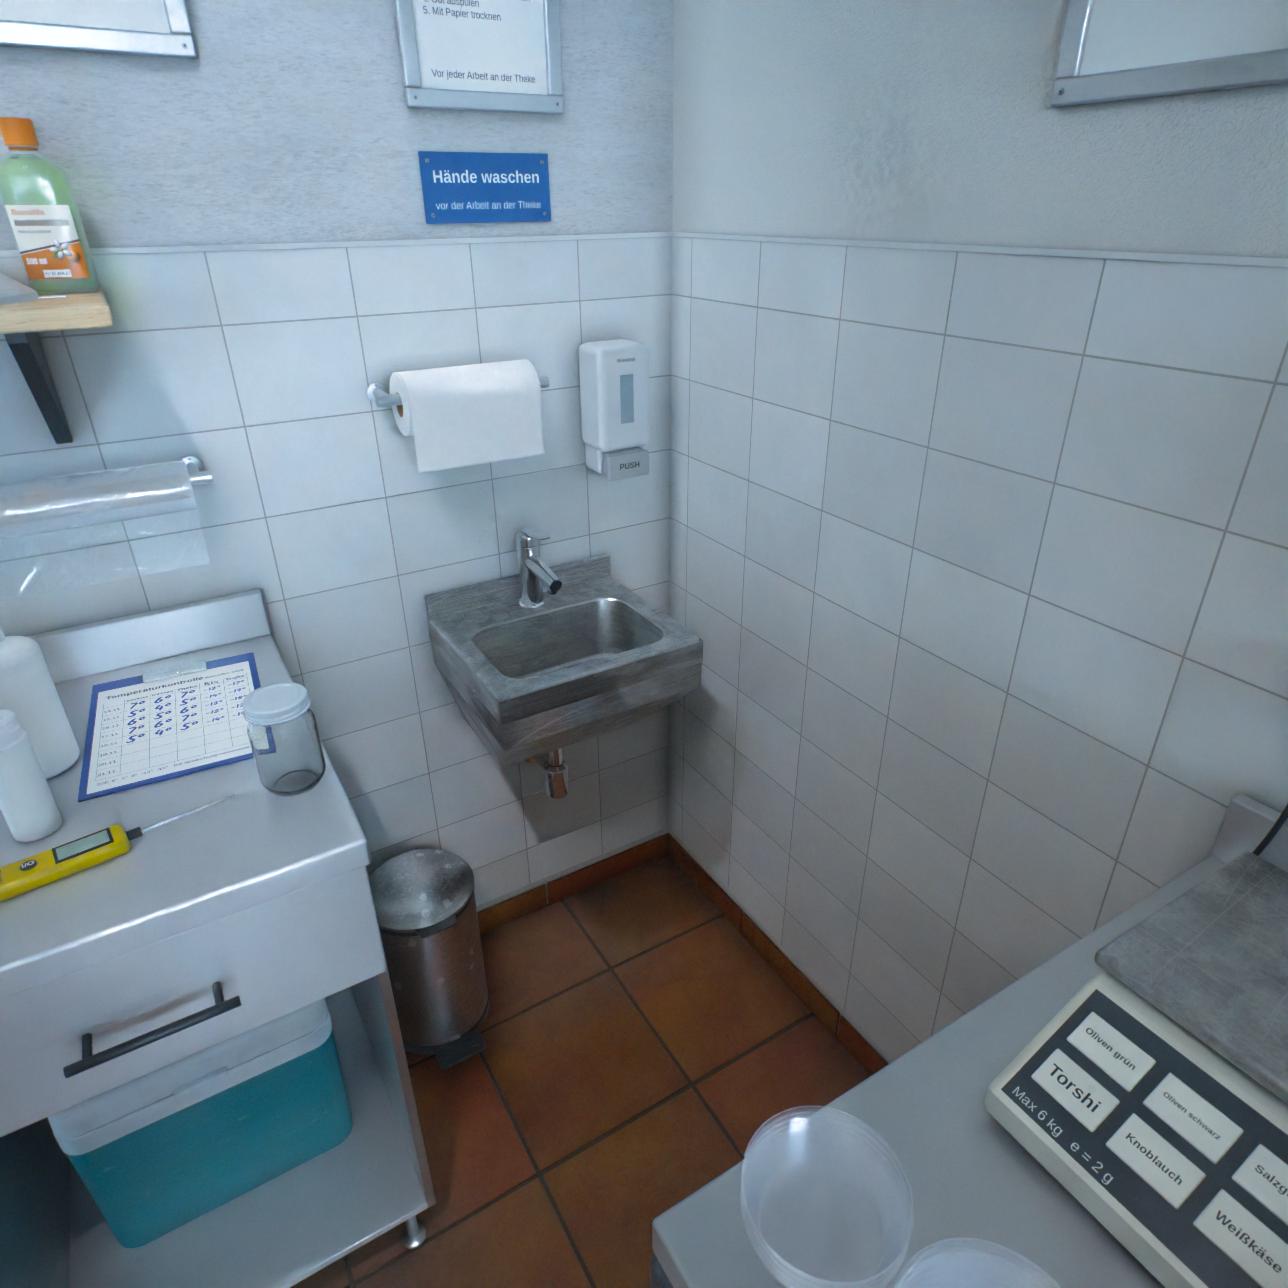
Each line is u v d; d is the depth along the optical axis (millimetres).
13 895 910
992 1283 584
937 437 1169
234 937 963
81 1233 1330
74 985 887
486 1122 1618
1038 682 1126
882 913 1538
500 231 1419
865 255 1199
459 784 1824
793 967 1850
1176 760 990
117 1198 1247
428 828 1827
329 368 1362
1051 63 921
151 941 901
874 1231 613
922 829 1391
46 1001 878
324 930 1024
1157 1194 589
